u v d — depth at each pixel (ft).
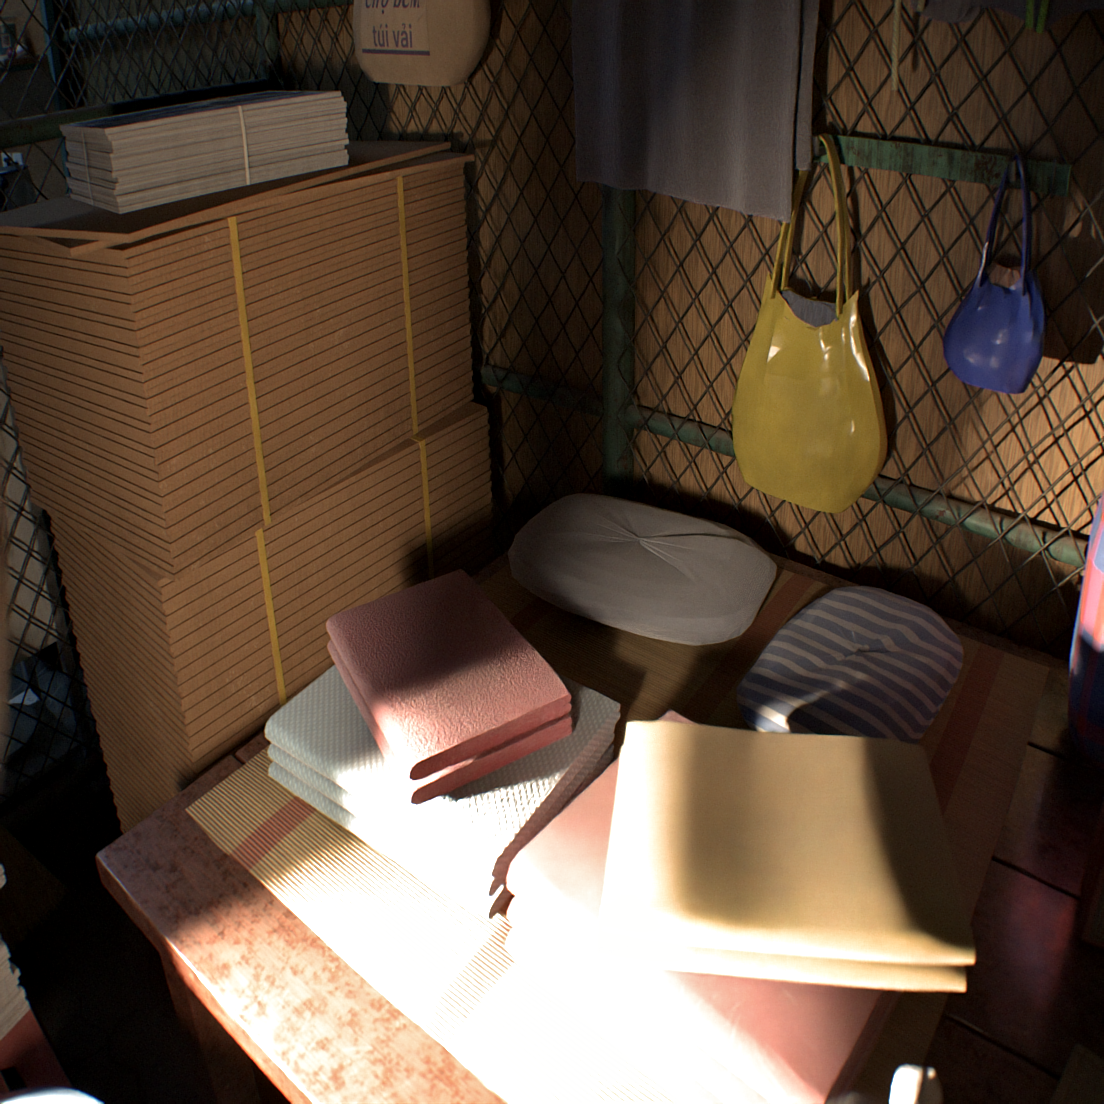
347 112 6.031
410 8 4.847
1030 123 3.609
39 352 4.135
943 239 3.995
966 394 4.130
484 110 5.485
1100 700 3.122
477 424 5.499
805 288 4.510
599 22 4.092
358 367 4.729
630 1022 2.357
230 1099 3.555
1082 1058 2.352
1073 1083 2.296
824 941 2.132
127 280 3.481
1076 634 3.262
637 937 2.254
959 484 4.275
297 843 3.148
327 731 3.245
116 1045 4.923
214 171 4.070
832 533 4.806
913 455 4.389
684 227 4.853
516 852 2.908
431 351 5.230
